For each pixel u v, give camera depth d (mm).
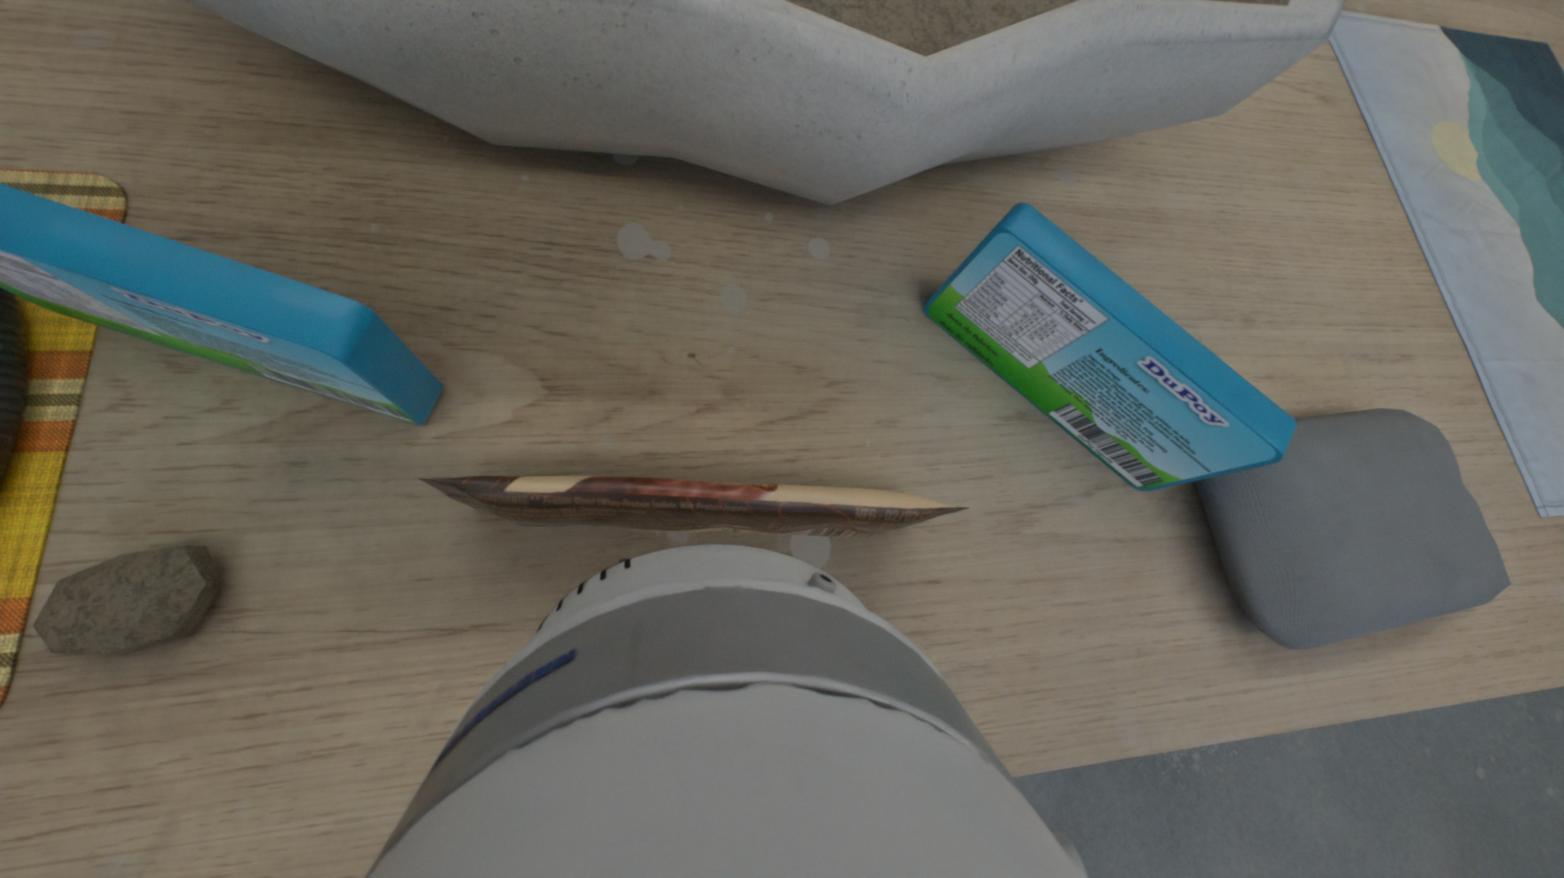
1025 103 217
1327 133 425
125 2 275
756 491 206
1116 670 275
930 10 192
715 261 296
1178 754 1098
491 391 256
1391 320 381
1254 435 235
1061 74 209
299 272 255
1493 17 521
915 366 301
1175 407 250
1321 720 288
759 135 210
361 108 283
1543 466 369
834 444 280
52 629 187
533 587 237
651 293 284
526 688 62
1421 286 397
